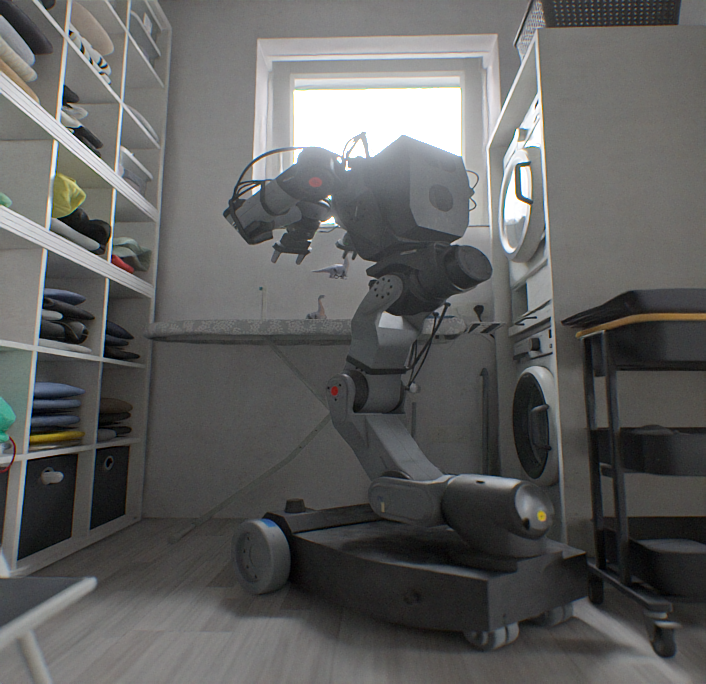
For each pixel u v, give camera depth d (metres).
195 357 2.216
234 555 1.332
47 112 1.479
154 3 2.207
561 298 1.414
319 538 1.230
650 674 0.888
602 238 1.437
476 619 0.940
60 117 1.600
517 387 1.843
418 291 1.290
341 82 2.683
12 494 1.368
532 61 1.661
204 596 1.247
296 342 2.179
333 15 2.450
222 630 1.060
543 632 1.052
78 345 1.782
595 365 1.256
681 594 0.976
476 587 0.947
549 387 1.553
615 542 1.149
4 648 0.981
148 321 2.146
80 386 1.760
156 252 2.211
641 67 1.513
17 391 1.410
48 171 1.508
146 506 2.126
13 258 1.470
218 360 2.211
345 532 1.288
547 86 1.512
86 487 1.707
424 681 0.865
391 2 2.451
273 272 2.264
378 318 1.350
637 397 1.367
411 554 1.099
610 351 1.132
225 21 2.462
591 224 1.444
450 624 0.961
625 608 1.176
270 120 2.637
